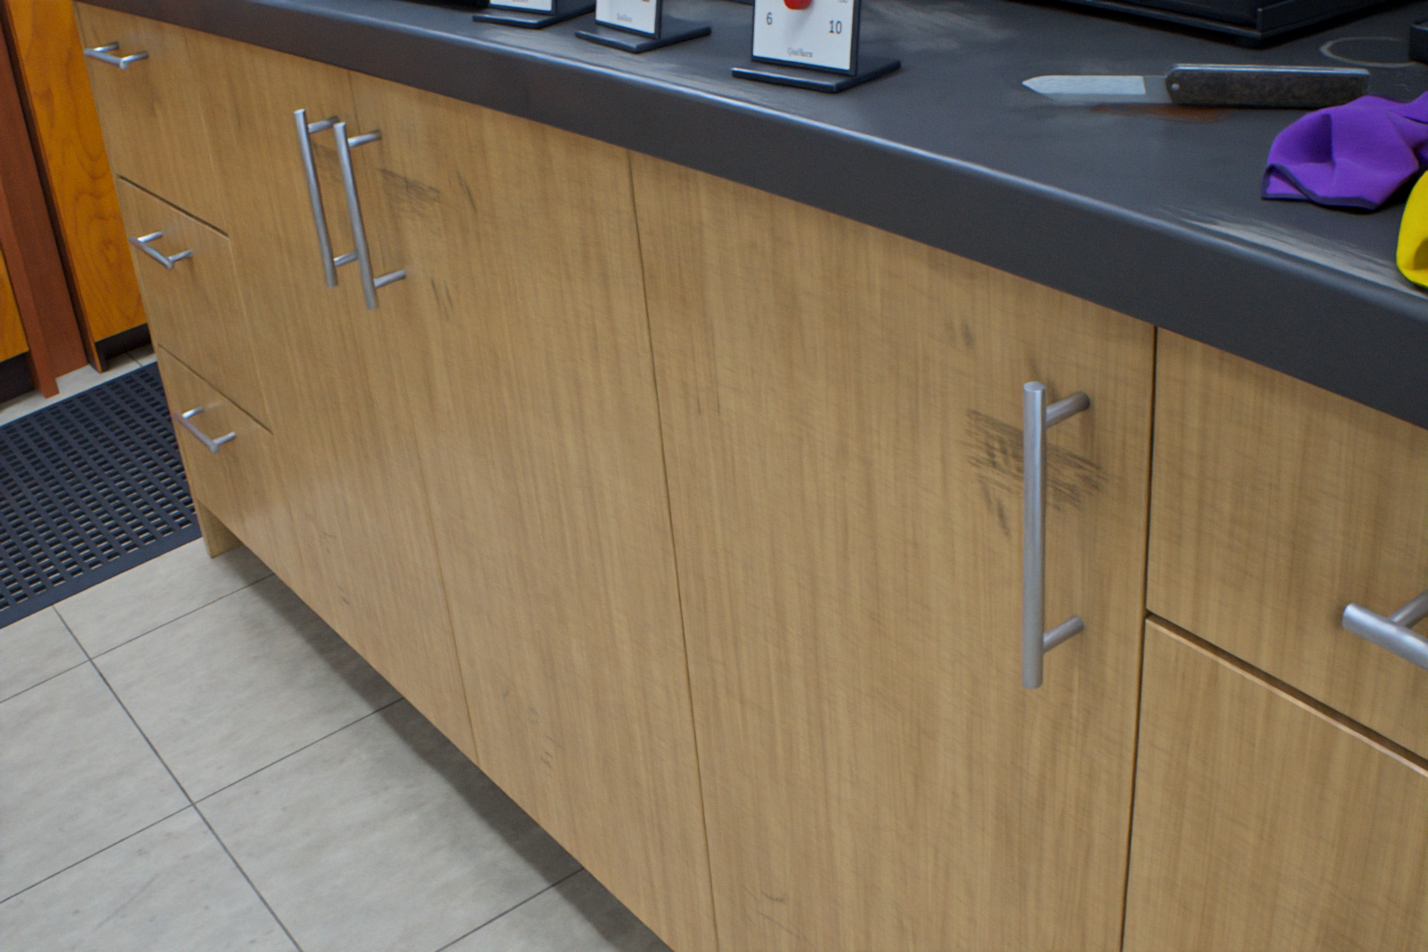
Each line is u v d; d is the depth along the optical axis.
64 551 2.701
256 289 1.902
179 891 1.921
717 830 1.392
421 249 1.458
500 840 1.920
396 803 2.005
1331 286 0.641
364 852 1.936
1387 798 0.744
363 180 1.510
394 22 1.292
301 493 2.047
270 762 2.113
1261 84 0.823
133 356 3.411
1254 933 0.862
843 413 1.012
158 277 2.262
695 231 1.073
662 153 1.031
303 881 1.907
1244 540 0.766
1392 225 0.679
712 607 1.252
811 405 1.038
